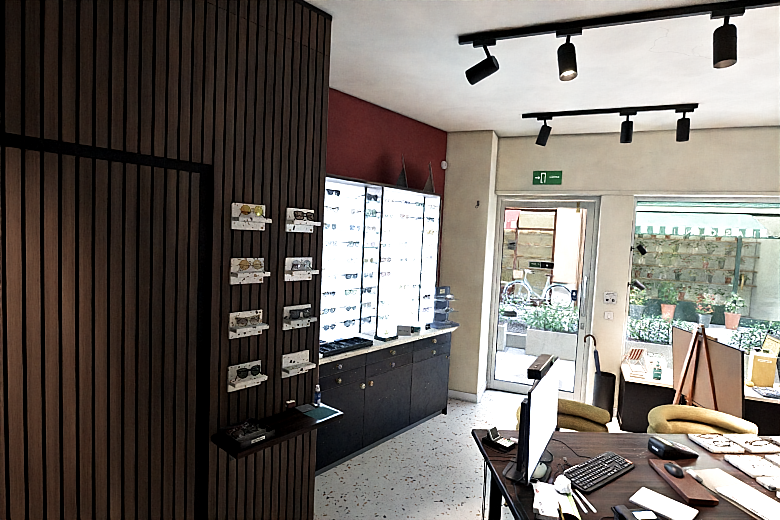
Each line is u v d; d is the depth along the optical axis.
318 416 2.262
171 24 1.734
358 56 2.873
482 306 4.752
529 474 1.705
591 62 2.792
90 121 1.553
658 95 3.336
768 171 4.005
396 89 3.490
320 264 2.423
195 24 1.806
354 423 3.428
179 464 1.898
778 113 3.614
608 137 4.513
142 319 1.738
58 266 1.531
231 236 2.024
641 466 2.107
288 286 2.269
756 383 4.075
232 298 2.031
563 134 4.682
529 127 4.462
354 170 3.790
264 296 2.163
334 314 3.691
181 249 1.835
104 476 1.675
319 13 2.280
